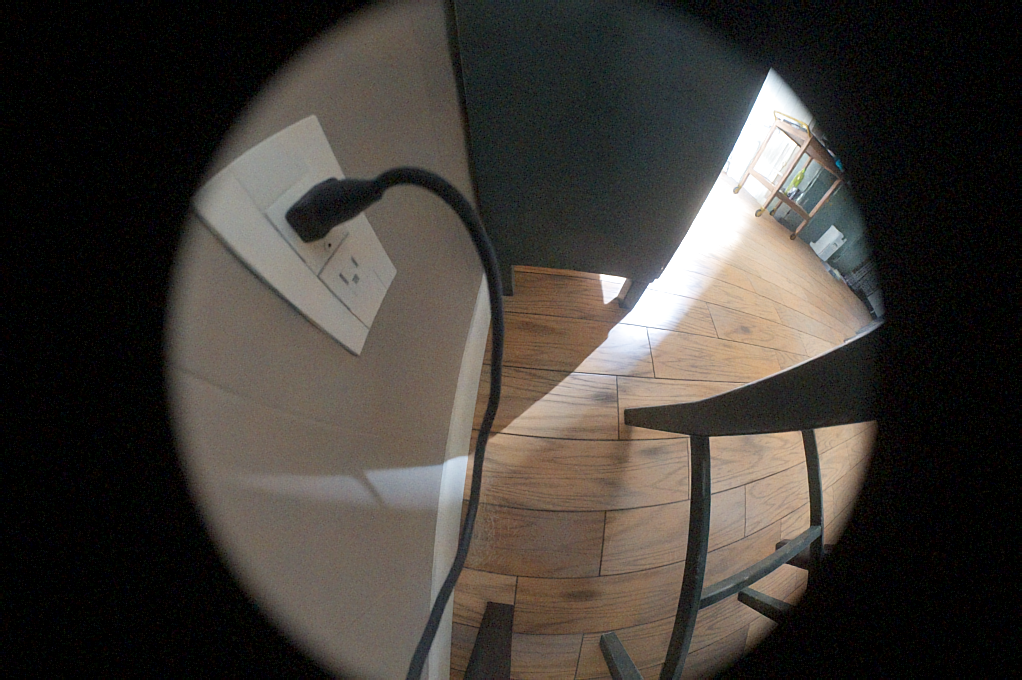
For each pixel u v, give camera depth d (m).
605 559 0.262
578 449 0.353
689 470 0.319
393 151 0.103
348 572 0.074
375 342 0.131
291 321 0.063
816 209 0.572
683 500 0.296
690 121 0.130
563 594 0.236
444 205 0.203
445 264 0.235
